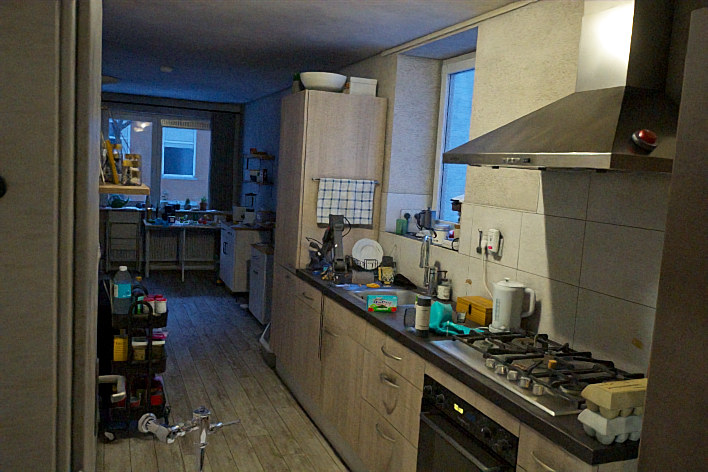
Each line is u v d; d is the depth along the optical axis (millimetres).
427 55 4003
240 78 5985
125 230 8247
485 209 3038
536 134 2065
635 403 1599
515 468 1861
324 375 3492
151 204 8424
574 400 1828
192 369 4651
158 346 3531
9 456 624
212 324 5964
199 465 2141
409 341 2508
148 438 3467
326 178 3995
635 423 1615
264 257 5695
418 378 2443
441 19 3231
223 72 5652
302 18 3399
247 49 4431
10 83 583
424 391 2343
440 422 2266
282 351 4331
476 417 2053
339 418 3258
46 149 601
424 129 4156
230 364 4820
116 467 3124
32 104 592
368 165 4144
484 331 2695
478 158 2223
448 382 2229
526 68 2769
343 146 4060
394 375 2647
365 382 2940
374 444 2830
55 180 616
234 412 3901
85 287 738
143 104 8237
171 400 4031
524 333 2495
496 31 2990
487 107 3050
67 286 672
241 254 6891
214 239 8898
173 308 6503
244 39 4078
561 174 2532
